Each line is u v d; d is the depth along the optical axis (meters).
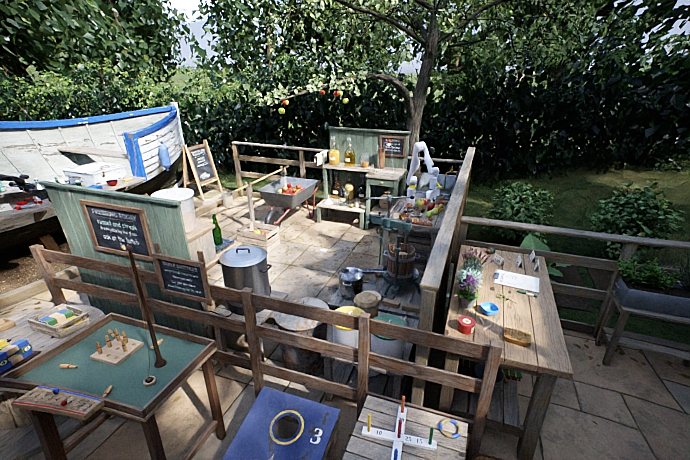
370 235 5.453
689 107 6.332
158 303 2.659
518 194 4.832
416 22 5.890
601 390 2.884
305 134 8.465
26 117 9.927
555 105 6.496
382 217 3.403
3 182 5.005
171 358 2.106
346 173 6.013
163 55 23.870
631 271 2.870
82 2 19.549
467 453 2.236
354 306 2.806
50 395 1.842
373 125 7.722
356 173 5.944
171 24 21.646
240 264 2.644
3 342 2.389
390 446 1.980
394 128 7.336
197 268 2.351
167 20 20.972
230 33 17.312
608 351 3.059
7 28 15.632
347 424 2.582
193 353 2.144
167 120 5.549
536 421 2.206
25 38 17.218
